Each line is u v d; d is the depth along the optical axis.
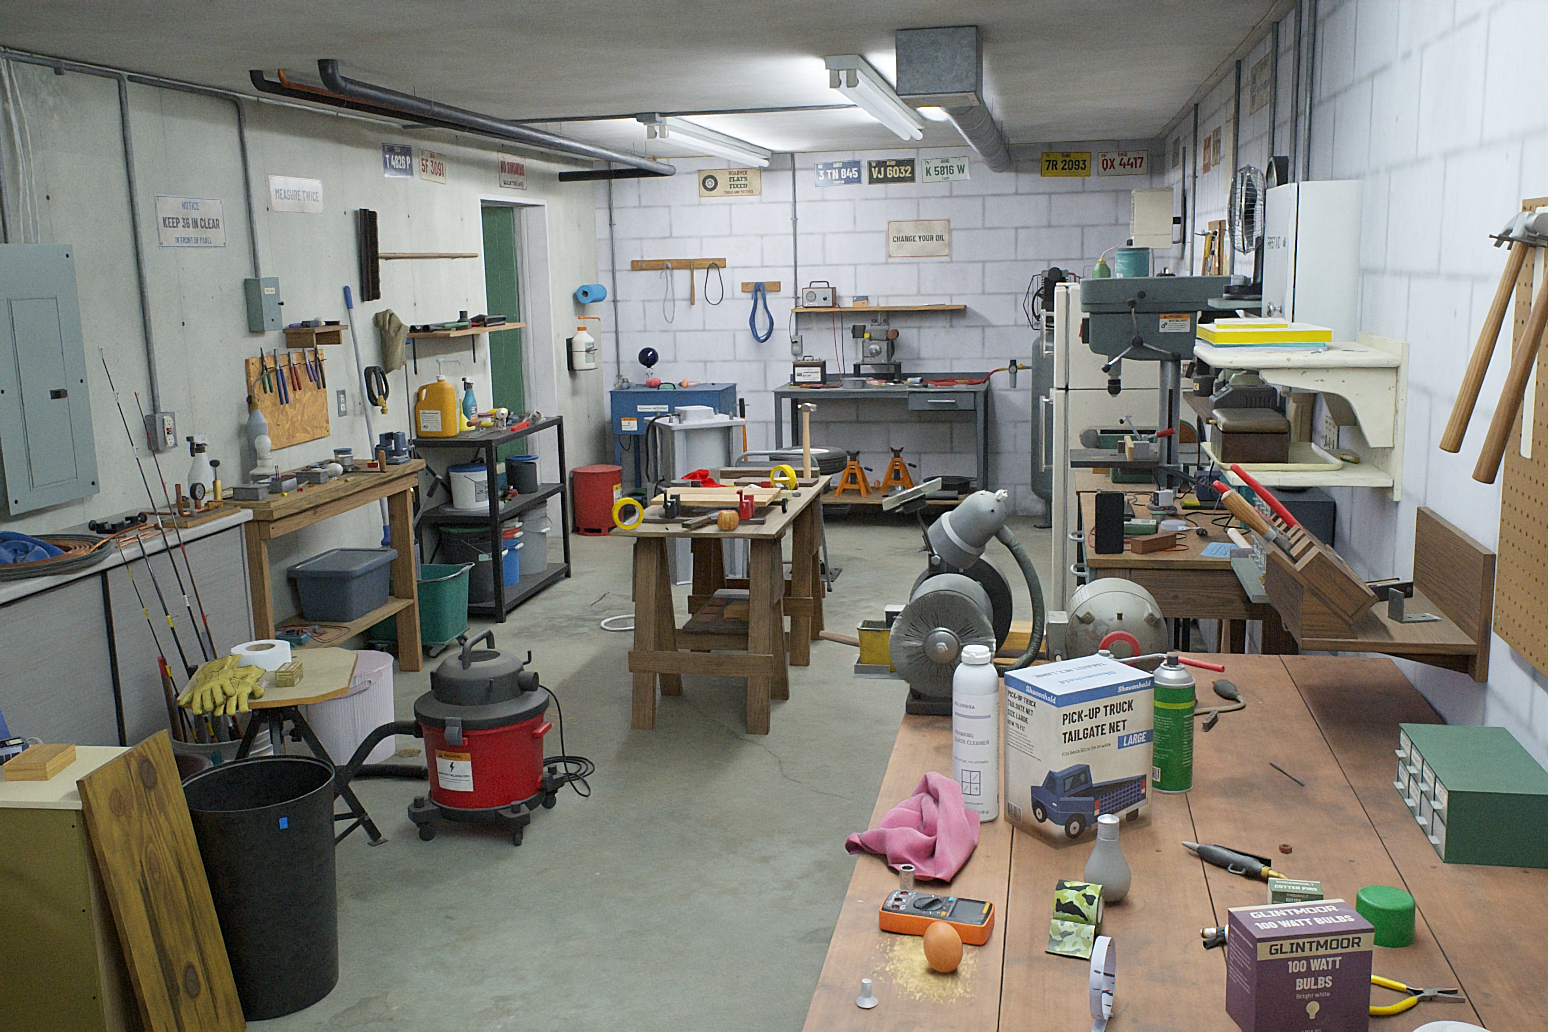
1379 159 2.857
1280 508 2.356
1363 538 2.968
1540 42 1.913
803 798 4.407
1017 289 8.787
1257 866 1.751
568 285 8.735
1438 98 2.421
